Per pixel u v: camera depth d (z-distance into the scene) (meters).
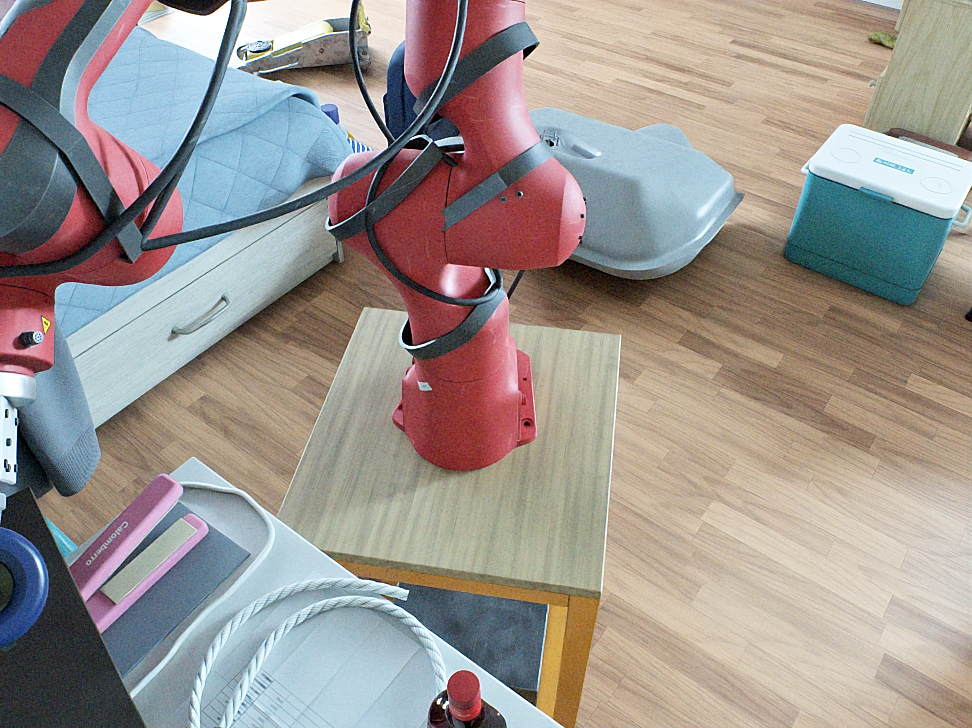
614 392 1.077
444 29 0.695
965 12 2.438
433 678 0.660
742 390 2.049
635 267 2.076
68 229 0.462
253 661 0.660
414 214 0.754
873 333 2.200
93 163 0.449
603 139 2.250
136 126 1.930
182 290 1.971
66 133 0.429
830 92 3.226
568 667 1.008
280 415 1.996
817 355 2.139
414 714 0.638
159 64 2.171
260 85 2.072
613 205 2.087
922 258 2.165
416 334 0.880
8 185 0.417
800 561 1.694
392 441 1.019
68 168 0.437
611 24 3.709
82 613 0.618
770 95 3.203
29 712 0.581
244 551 0.743
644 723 1.456
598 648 1.561
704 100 3.170
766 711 1.469
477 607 1.353
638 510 1.791
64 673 0.597
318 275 2.390
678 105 3.140
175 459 1.898
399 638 0.685
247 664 0.668
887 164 2.197
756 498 1.811
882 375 2.085
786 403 2.017
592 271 2.397
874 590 1.643
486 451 0.978
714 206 2.151
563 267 2.411
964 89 2.566
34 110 0.419
